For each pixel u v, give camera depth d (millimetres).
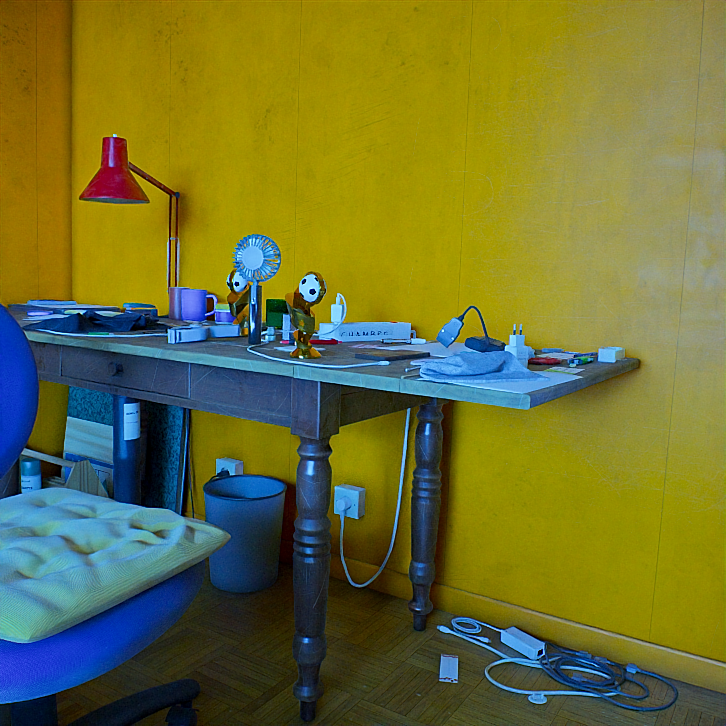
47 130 2482
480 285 1766
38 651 799
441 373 1119
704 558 1537
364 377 1121
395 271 1891
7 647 791
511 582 1788
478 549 1830
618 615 1649
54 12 2454
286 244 2078
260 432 2194
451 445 1846
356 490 1977
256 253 1450
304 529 1326
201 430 2331
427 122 1804
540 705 1474
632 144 1545
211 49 2171
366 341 1695
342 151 1948
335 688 1514
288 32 2011
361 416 1423
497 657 1664
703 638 1551
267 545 1962
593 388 1638
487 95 1713
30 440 2545
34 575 872
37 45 2414
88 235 2558
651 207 1536
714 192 1467
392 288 1901
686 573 1560
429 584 1754
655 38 1500
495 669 1611
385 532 1979
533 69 1647
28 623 764
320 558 1339
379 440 1964
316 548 1333
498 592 1810
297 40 1997
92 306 2370
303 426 1309
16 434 1234
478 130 1733
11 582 836
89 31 2468
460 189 1772
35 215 2477
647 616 1613
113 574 876
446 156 1784
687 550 1555
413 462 1912
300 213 2042
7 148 2364
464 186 1766
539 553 1742
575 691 1518
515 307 1722
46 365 1768
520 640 1688
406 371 1173
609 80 1559
